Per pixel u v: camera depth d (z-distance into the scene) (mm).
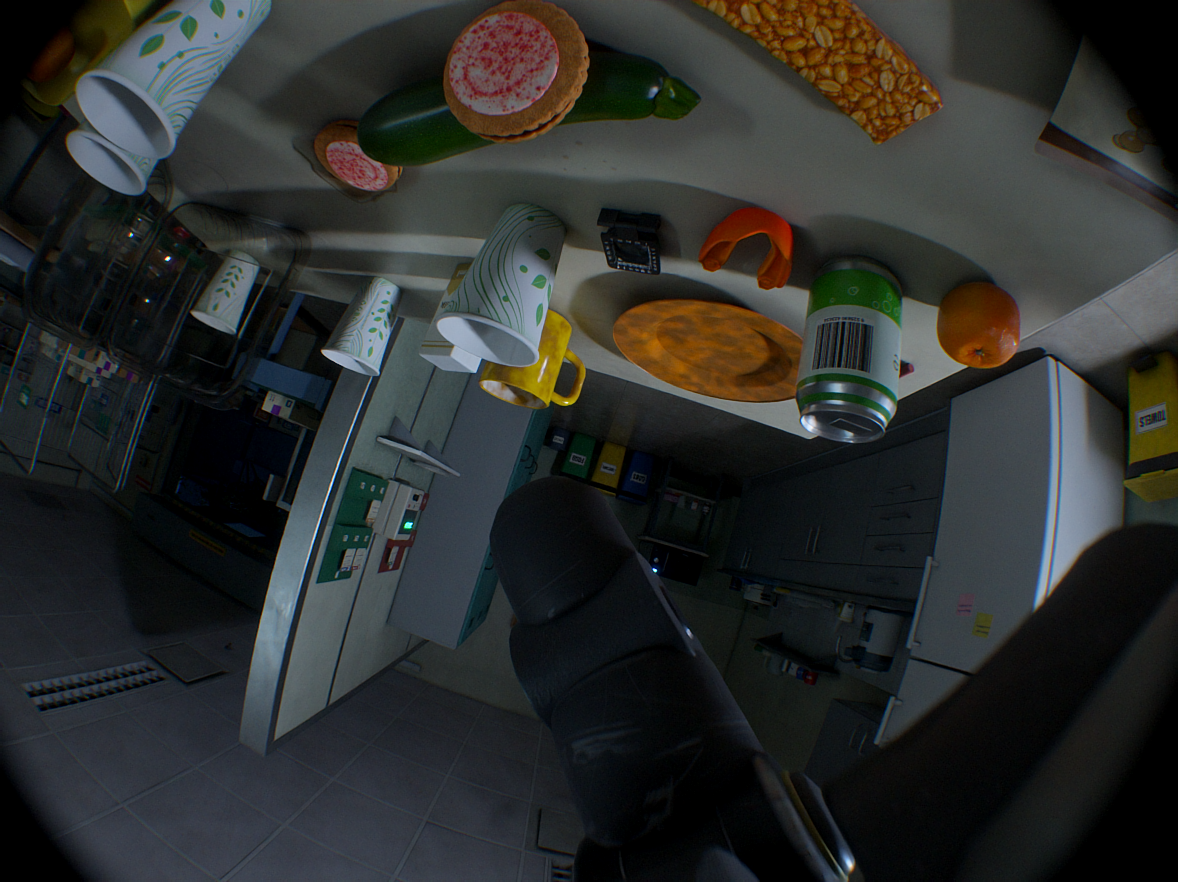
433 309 597
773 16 129
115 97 134
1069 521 922
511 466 2699
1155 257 113
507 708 4307
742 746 52
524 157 282
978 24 90
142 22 128
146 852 880
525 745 3635
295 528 1505
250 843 1334
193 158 334
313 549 1514
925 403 1767
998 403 1262
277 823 1574
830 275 268
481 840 2119
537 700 66
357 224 423
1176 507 672
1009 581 1016
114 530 4018
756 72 171
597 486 4451
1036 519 974
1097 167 95
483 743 3435
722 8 134
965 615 1162
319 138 278
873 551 1917
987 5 79
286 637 1428
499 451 2716
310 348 3552
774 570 2943
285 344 3564
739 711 58
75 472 4329
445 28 186
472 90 183
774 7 125
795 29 131
